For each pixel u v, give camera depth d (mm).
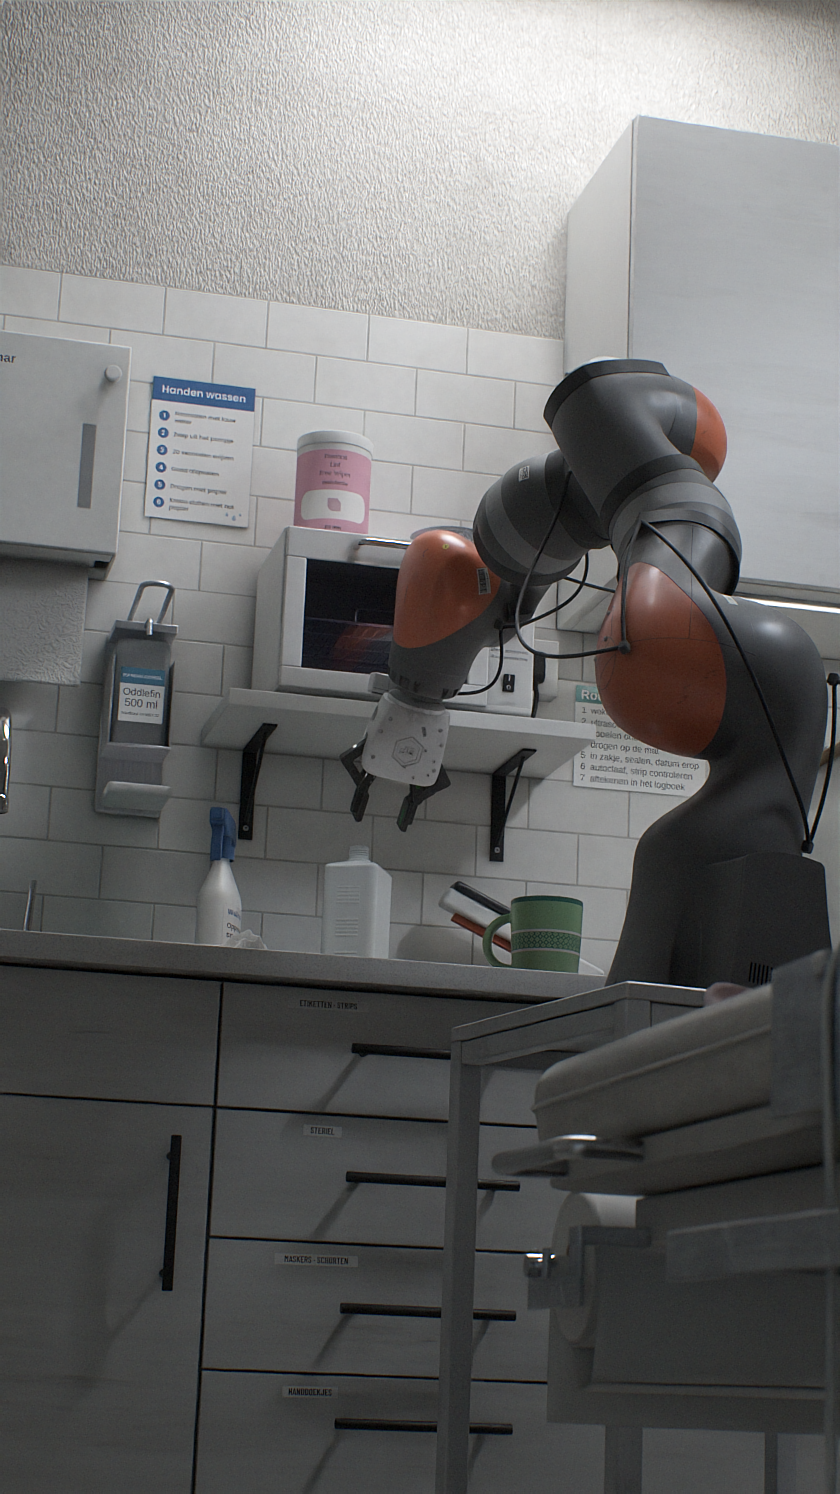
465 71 3910
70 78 3751
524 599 3226
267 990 2932
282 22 3854
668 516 2748
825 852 3586
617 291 3594
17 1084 2841
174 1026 2897
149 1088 2875
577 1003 2422
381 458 3728
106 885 3494
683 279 3546
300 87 3837
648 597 2636
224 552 3639
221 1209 2865
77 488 3477
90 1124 2850
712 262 3562
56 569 3527
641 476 2802
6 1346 2777
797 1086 1282
